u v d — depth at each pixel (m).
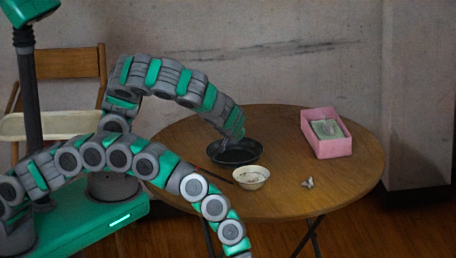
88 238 3.646
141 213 3.801
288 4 5.083
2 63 4.987
